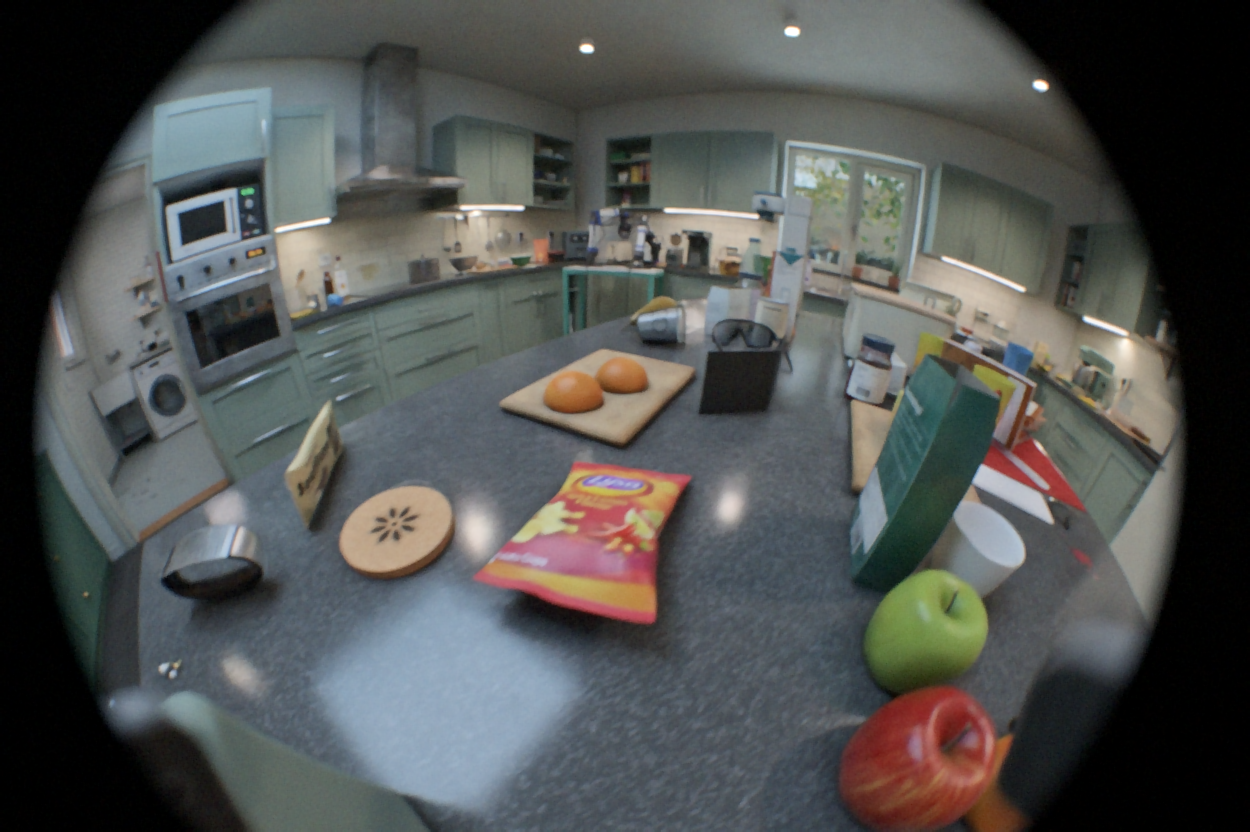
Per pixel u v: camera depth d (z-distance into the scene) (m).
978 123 1.088
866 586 0.219
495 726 0.148
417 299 1.939
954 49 0.574
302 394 1.500
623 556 0.196
